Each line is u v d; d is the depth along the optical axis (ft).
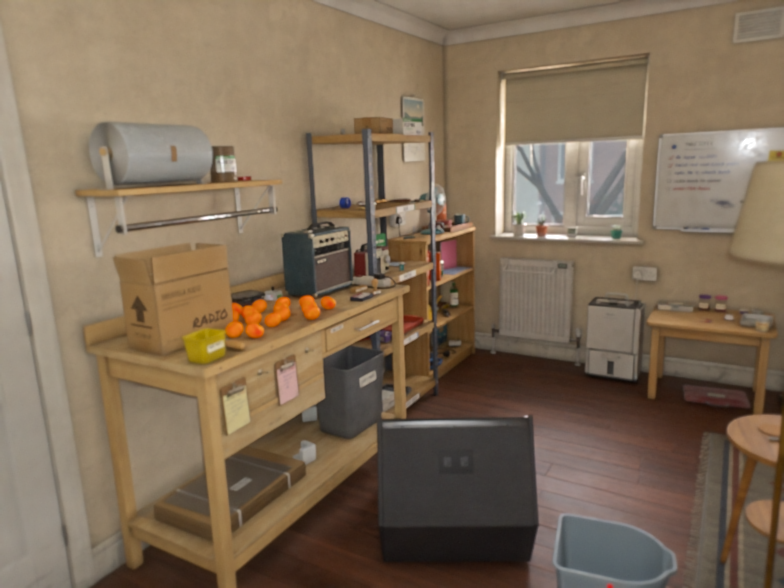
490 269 14.793
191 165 7.091
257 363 6.656
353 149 11.270
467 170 14.554
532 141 13.921
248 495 7.384
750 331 10.730
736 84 11.438
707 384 12.552
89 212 6.778
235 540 6.847
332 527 8.083
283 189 9.627
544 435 10.499
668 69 11.948
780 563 7.149
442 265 13.282
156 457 7.889
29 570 6.579
